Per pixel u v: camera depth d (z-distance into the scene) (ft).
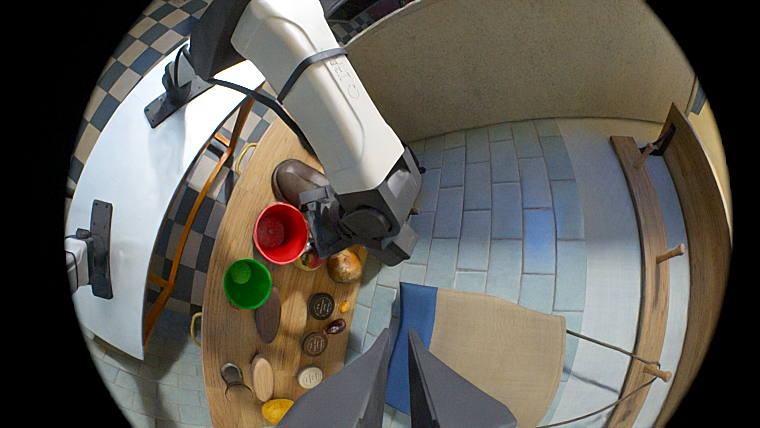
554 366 0.608
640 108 0.471
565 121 1.176
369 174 0.448
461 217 1.534
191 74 0.288
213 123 0.829
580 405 0.432
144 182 0.422
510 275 1.144
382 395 0.207
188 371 0.711
